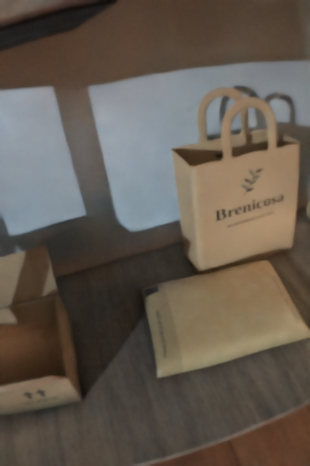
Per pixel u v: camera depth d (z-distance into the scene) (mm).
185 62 685
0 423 521
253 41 683
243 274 694
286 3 635
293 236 773
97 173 784
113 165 783
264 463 557
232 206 673
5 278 662
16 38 238
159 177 829
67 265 902
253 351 575
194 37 655
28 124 679
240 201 672
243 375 549
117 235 890
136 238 909
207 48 675
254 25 660
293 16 657
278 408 481
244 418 481
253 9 635
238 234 717
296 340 577
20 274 666
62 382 510
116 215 857
